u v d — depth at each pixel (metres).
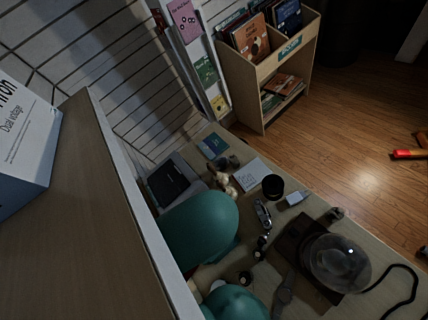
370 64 1.848
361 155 1.376
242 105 1.678
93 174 0.161
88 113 0.245
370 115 1.532
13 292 0.118
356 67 1.892
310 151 1.546
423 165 1.186
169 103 1.362
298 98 1.915
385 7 2.306
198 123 1.691
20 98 0.215
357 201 1.217
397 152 1.229
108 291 0.096
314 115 1.737
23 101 0.217
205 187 0.673
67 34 0.783
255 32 1.203
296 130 1.714
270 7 1.159
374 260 0.433
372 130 1.453
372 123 1.486
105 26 0.855
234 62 1.271
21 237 0.148
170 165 0.731
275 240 0.539
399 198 1.137
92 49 0.876
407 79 1.596
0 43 0.677
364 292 0.408
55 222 0.143
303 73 1.725
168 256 0.114
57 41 0.775
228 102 1.207
